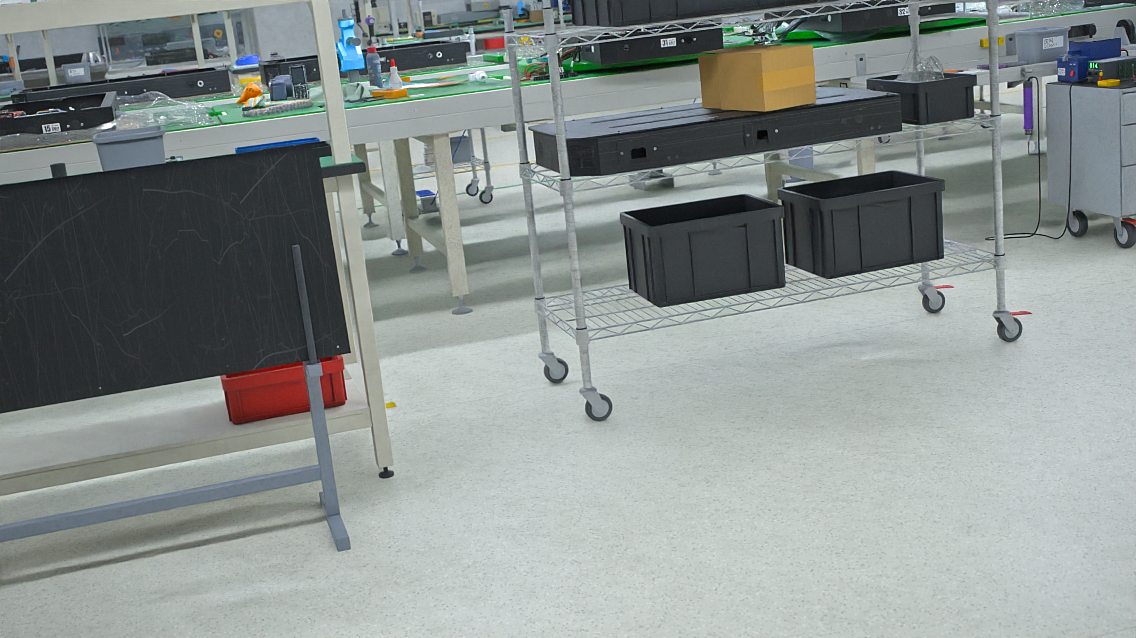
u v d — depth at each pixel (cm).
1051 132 534.3
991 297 464.4
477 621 271.6
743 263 392.8
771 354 427.0
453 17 1434.8
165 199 300.4
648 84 521.0
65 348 297.1
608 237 635.8
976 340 418.5
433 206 723.0
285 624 279.4
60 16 313.7
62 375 297.3
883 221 402.5
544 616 270.6
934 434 344.9
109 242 298.0
